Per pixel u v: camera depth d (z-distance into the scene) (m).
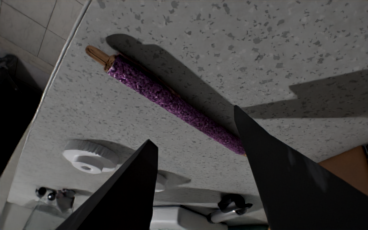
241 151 0.149
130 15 0.084
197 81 0.110
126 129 0.162
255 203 0.298
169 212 0.353
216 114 0.132
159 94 0.110
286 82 0.103
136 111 0.140
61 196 0.365
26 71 1.459
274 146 0.062
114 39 0.094
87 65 0.110
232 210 0.270
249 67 0.098
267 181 0.051
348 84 0.098
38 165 0.281
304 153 0.160
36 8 1.026
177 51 0.096
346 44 0.080
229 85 0.110
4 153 3.220
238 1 0.074
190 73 0.106
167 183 0.264
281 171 0.052
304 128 0.133
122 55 0.097
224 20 0.081
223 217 0.318
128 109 0.139
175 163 0.206
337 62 0.089
